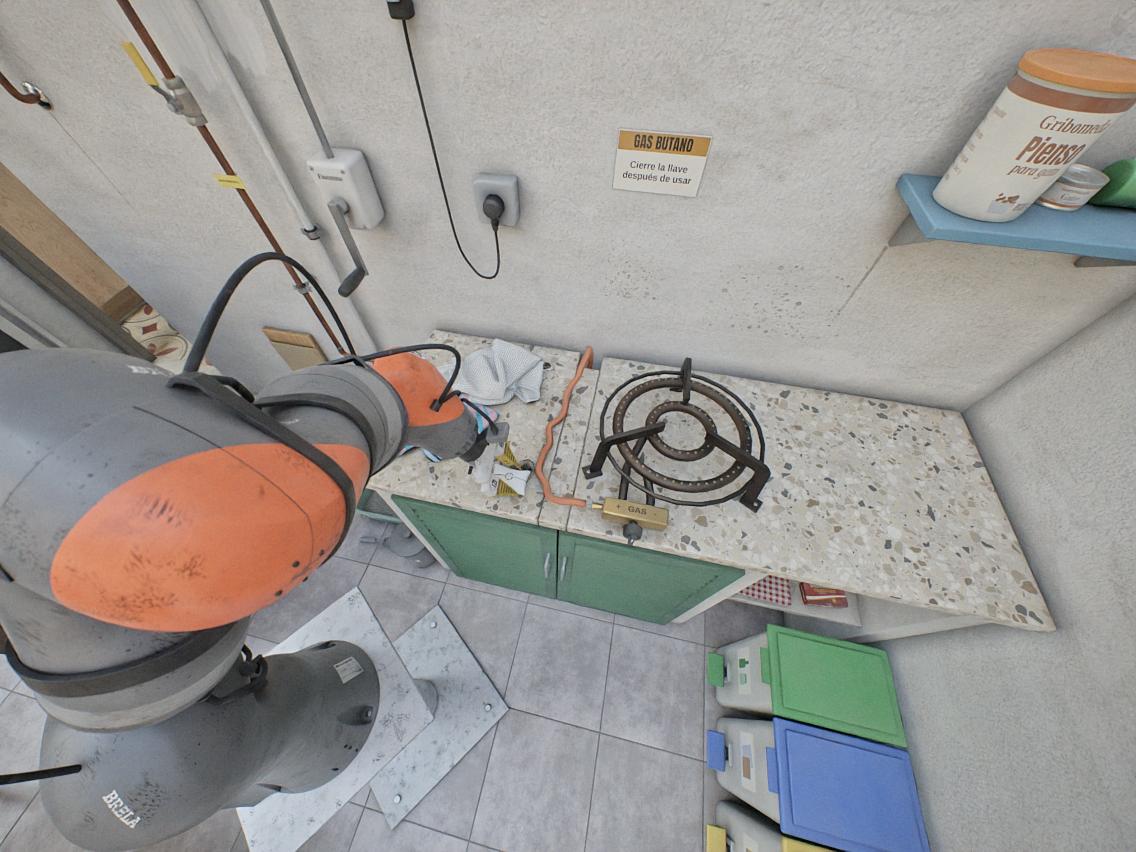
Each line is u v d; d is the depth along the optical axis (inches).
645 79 23.36
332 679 26.77
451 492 32.86
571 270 34.93
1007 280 27.90
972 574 29.02
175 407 8.93
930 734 35.45
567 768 48.19
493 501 32.40
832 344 35.24
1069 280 27.04
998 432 34.36
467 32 23.39
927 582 28.71
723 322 35.87
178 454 8.29
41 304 69.64
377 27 24.11
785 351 36.96
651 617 53.72
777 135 24.14
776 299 32.91
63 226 80.54
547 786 47.26
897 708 36.80
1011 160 18.92
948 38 19.58
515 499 32.49
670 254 31.76
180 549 7.85
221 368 63.47
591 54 22.98
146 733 15.44
